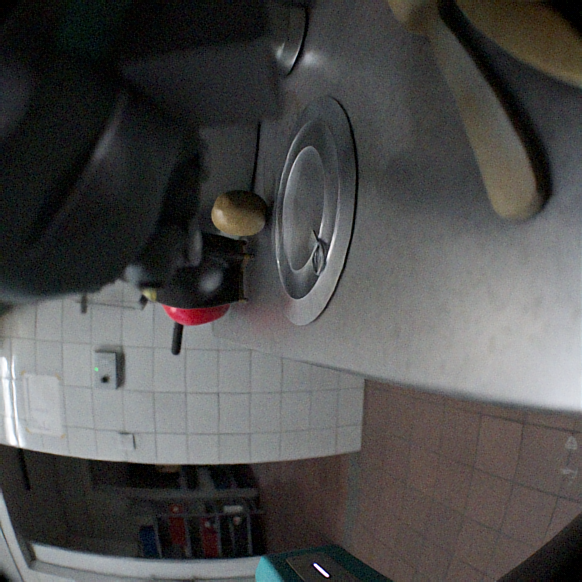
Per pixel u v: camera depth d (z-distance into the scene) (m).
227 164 0.385
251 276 0.388
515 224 0.079
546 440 0.774
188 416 1.622
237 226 0.312
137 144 0.053
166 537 3.638
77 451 1.437
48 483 2.997
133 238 0.070
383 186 0.145
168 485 5.534
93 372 1.508
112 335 1.552
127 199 0.061
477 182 0.092
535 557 0.228
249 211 0.306
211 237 0.382
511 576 0.212
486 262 0.090
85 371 1.497
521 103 0.071
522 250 0.077
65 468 3.379
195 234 0.101
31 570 1.197
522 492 0.807
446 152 0.105
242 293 0.393
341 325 0.179
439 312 0.110
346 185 0.175
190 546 3.652
